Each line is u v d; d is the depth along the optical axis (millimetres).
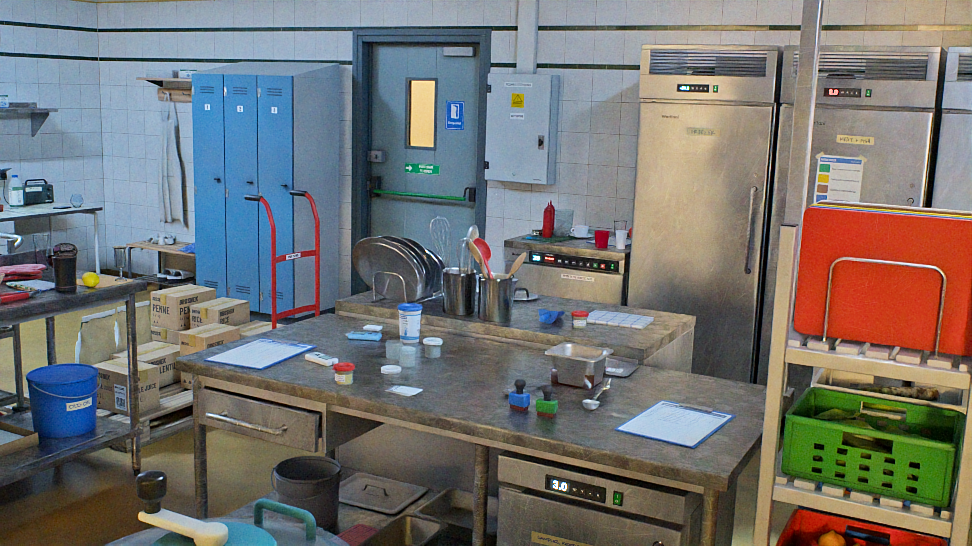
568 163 6262
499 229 6574
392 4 6721
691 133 4958
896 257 2160
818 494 2247
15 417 4334
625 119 6035
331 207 7053
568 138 6237
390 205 7102
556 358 2946
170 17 7725
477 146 6558
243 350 3214
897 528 2515
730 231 4935
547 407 2654
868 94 4520
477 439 2651
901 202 4528
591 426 2599
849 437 2383
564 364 2936
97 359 5091
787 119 4721
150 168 8074
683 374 3115
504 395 2842
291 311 5095
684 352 3655
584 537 2514
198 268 7178
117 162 8253
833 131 4627
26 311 3647
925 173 4461
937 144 4872
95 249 7595
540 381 2991
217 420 2965
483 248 3645
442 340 3445
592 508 2505
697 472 2319
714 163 4924
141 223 8220
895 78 4464
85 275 3970
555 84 6152
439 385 2918
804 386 4869
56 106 7871
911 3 5173
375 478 3727
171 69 7800
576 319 3475
